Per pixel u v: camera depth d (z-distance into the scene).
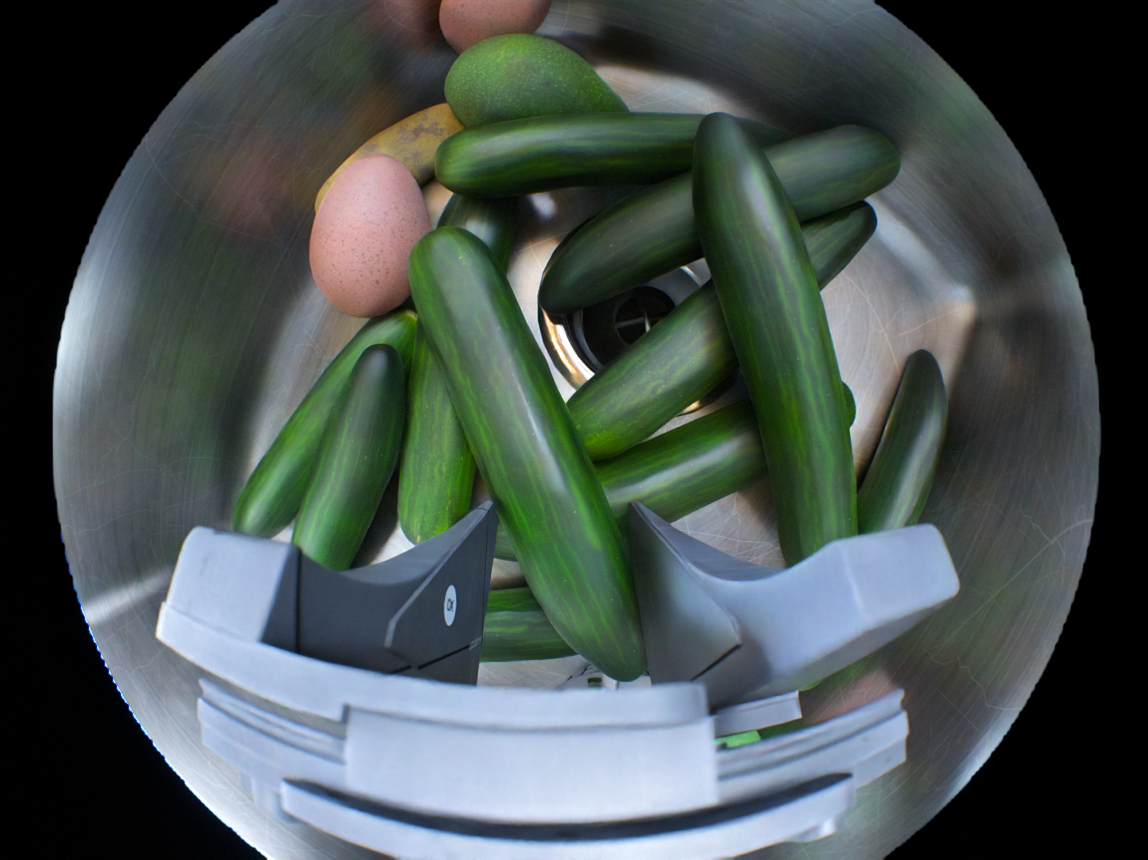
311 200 0.166
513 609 0.181
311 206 0.169
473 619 0.111
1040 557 0.068
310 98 0.114
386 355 0.157
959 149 0.082
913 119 0.092
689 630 0.080
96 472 0.085
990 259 0.123
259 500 0.186
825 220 0.150
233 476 0.212
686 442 0.174
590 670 0.212
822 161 0.125
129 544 0.119
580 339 0.234
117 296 0.073
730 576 0.070
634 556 0.137
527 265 0.204
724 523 0.204
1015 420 0.113
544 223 0.201
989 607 0.089
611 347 0.237
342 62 0.111
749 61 0.131
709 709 0.068
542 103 0.142
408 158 0.170
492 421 0.136
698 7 0.107
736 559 0.085
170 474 0.152
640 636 0.141
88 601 0.054
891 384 0.187
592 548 0.134
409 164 0.172
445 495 0.179
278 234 0.159
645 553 0.121
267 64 0.073
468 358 0.137
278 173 0.132
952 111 0.062
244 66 0.060
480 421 0.138
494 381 0.136
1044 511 0.075
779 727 0.169
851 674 0.150
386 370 0.157
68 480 0.054
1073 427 0.061
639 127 0.138
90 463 0.079
